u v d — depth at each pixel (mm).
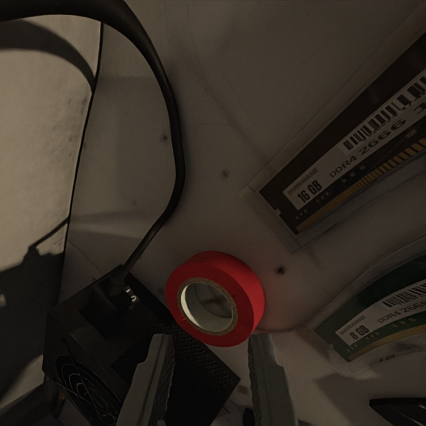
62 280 367
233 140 146
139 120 176
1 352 403
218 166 160
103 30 159
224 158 155
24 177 204
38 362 575
